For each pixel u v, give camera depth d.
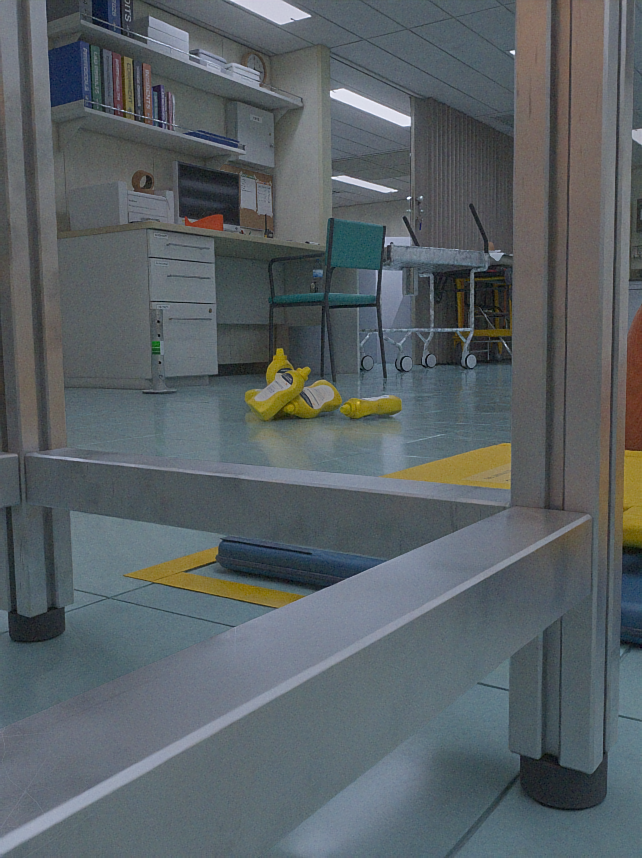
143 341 3.859
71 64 3.977
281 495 0.462
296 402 2.290
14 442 0.591
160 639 0.616
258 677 0.191
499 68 5.795
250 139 5.214
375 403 2.266
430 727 0.471
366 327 7.461
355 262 4.438
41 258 0.594
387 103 6.628
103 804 0.145
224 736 0.170
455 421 2.189
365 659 0.214
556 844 0.361
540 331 0.368
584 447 0.362
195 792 0.164
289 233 5.533
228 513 0.485
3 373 0.601
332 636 0.217
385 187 10.266
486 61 5.644
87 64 3.970
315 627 0.224
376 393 3.364
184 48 4.508
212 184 4.799
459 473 0.877
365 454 1.589
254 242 4.384
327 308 4.320
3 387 0.601
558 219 0.366
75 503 0.563
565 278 0.367
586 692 0.372
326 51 5.315
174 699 0.180
